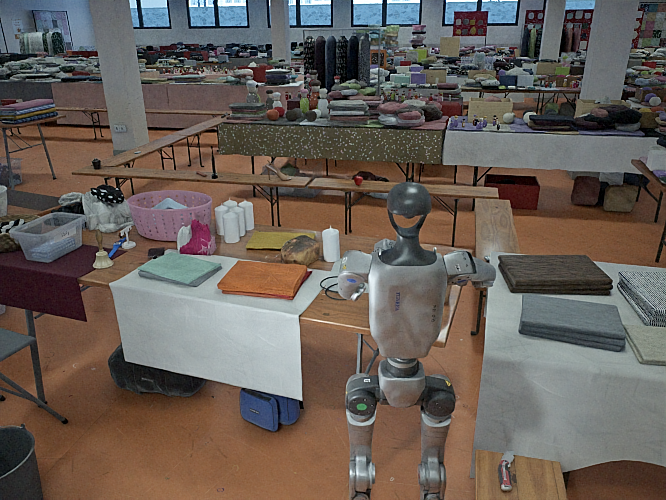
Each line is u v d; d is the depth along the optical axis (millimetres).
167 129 9427
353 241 2509
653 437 1614
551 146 4777
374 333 1472
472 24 16238
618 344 1640
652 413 1586
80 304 2218
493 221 3582
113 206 2736
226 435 2418
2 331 2388
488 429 1767
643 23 16258
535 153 4830
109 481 2182
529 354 1643
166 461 2278
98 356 3004
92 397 2674
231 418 2522
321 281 2113
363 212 5221
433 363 2909
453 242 4344
